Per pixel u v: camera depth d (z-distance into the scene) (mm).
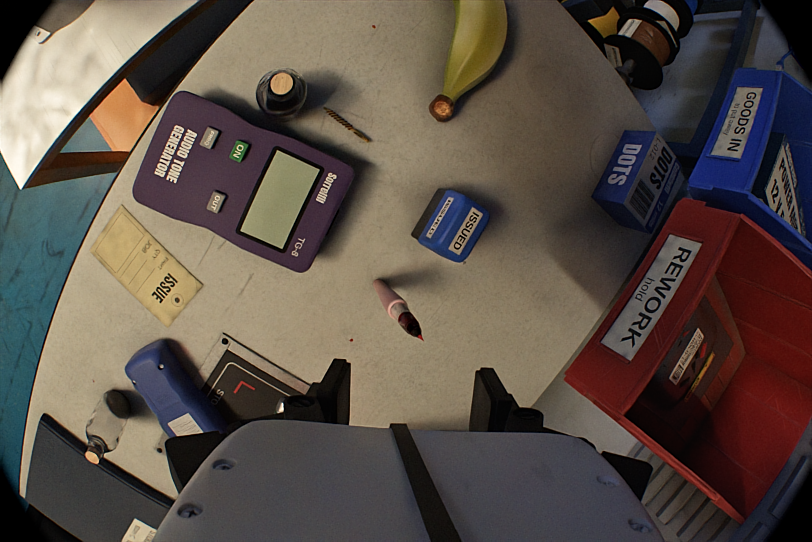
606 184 453
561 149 442
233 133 303
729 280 261
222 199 310
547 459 88
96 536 379
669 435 315
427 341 455
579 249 484
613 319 239
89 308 337
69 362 340
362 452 88
